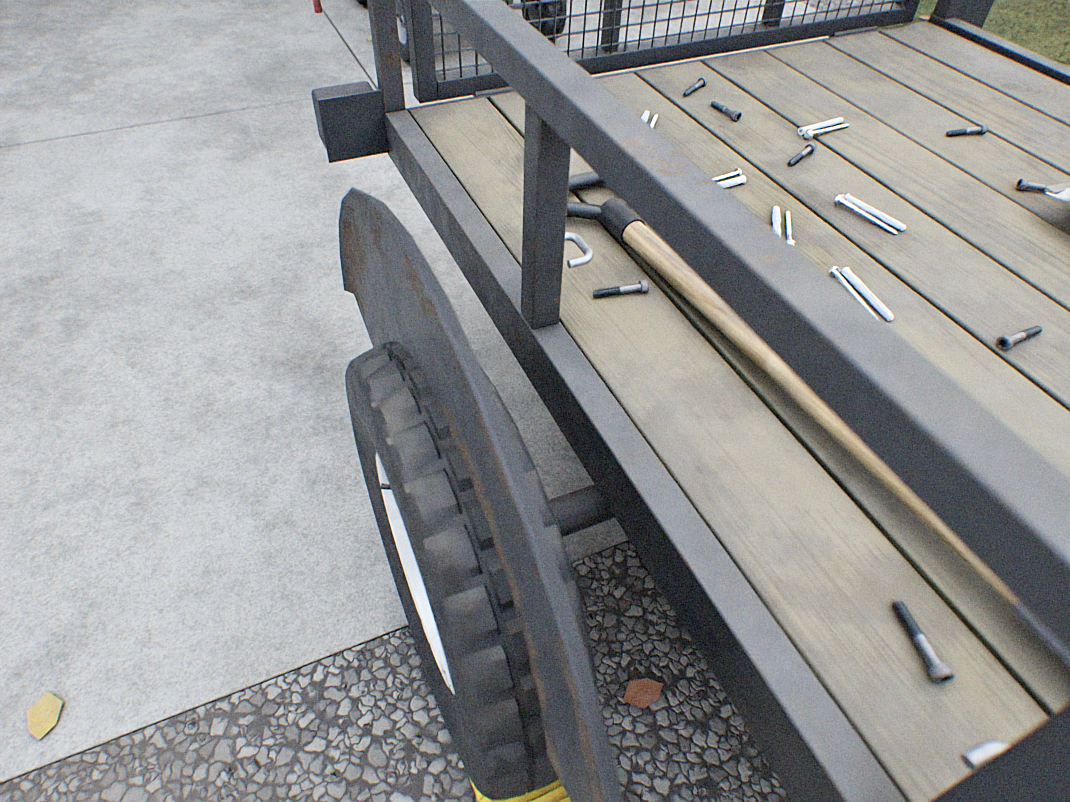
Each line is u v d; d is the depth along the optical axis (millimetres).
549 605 499
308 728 965
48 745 943
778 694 559
